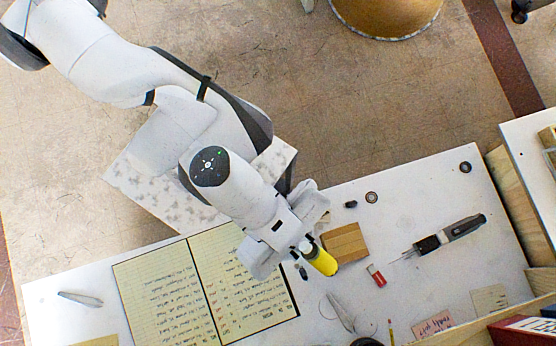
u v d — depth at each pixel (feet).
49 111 7.032
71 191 6.751
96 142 6.936
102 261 4.104
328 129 7.078
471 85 7.313
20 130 6.949
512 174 4.088
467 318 4.069
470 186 4.352
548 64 7.434
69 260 6.519
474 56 7.434
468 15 7.612
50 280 4.054
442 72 7.353
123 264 4.065
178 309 3.988
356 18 7.183
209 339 3.936
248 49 7.361
